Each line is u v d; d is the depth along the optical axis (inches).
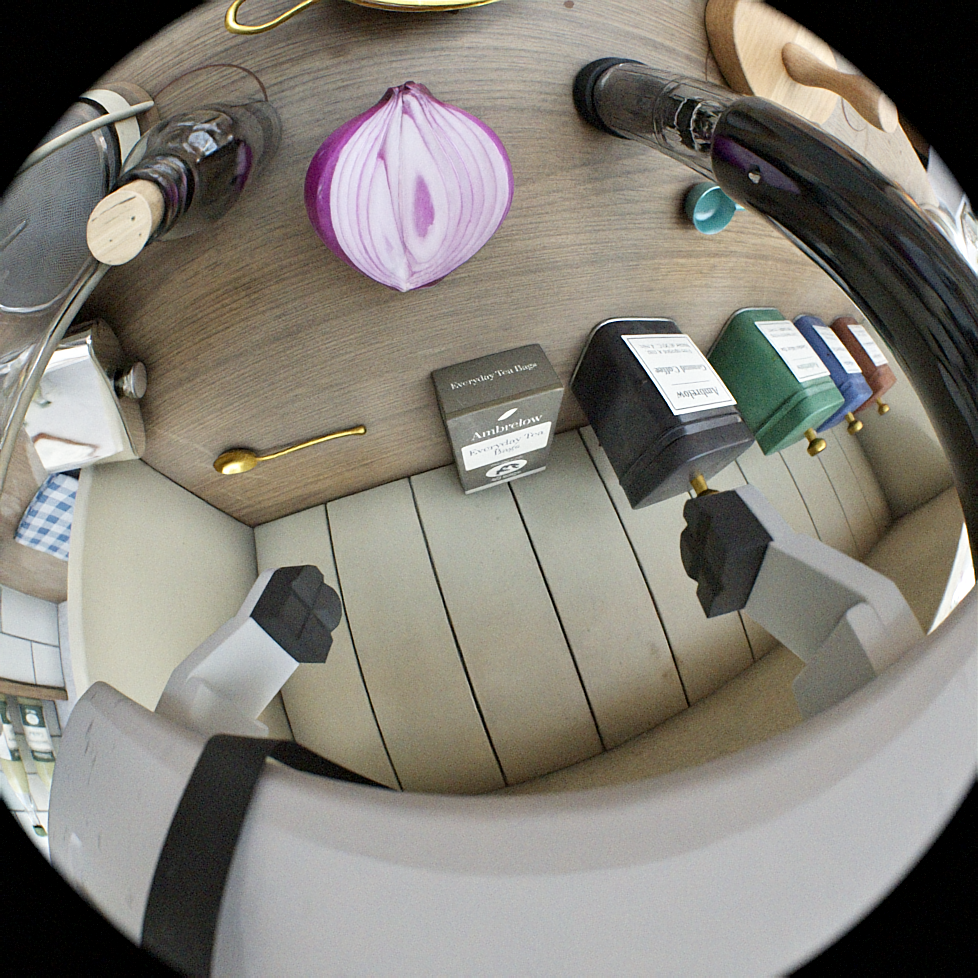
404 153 2.84
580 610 11.88
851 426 9.97
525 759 9.90
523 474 12.92
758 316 9.30
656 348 8.57
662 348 8.62
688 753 7.09
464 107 3.14
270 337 6.16
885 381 9.04
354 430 9.92
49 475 4.88
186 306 4.46
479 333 8.31
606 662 11.15
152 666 5.38
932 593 4.04
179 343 5.05
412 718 10.49
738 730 6.74
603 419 10.13
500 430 9.58
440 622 11.79
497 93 2.95
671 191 5.13
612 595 12.05
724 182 2.24
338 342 7.08
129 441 5.05
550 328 8.82
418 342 7.96
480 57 2.23
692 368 8.46
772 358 8.82
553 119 3.53
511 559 12.61
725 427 7.72
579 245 6.43
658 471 8.29
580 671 11.08
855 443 14.76
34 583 7.86
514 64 2.41
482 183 3.15
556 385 8.64
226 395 6.93
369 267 3.88
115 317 3.56
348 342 7.19
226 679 2.12
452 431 8.88
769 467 13.98
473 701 10.76
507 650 11.41
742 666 10.67
